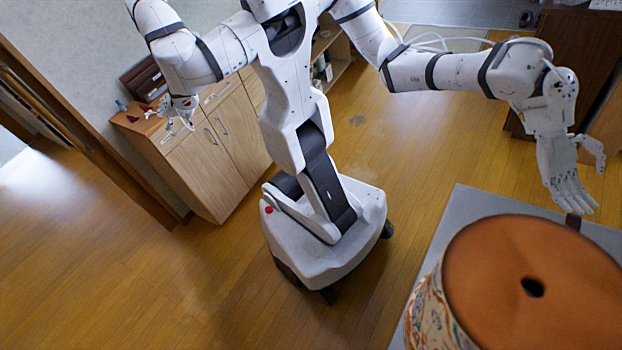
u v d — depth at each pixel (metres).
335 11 0.857
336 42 2.726
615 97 1.456
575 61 1.508
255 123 1.956
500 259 0.414
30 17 1.169
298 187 1.575
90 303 1.872
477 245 0.432
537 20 2.682
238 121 1.828
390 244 1.717
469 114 2.196
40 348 1.757
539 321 0.363
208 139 1.680
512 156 1.909
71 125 1.422
